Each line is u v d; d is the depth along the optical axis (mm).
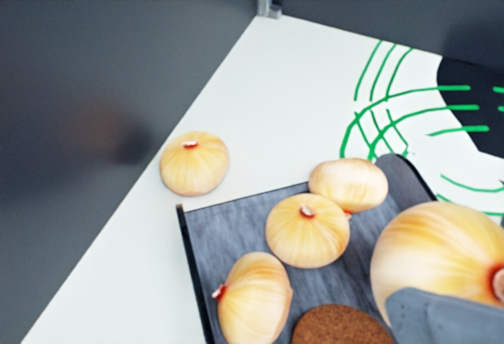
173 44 494
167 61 493
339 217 421
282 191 505
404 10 651
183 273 448
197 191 477
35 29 300
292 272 444
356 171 428
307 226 407
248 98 612
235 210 488
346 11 689
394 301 178
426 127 587
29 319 401
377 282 206
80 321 415
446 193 520
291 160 545
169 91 522
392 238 206
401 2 643
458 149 564
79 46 347
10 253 349
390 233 210
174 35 489
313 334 384
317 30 717
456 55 672
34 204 357
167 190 512
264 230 473
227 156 494
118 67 407
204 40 570
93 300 428
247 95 616
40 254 386
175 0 466
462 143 571
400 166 471
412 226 203
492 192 523
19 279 369
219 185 518
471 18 621
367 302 426
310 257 406
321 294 430
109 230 477
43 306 416
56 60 328
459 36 648
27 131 323
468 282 190
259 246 461
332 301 426
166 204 500
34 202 356
